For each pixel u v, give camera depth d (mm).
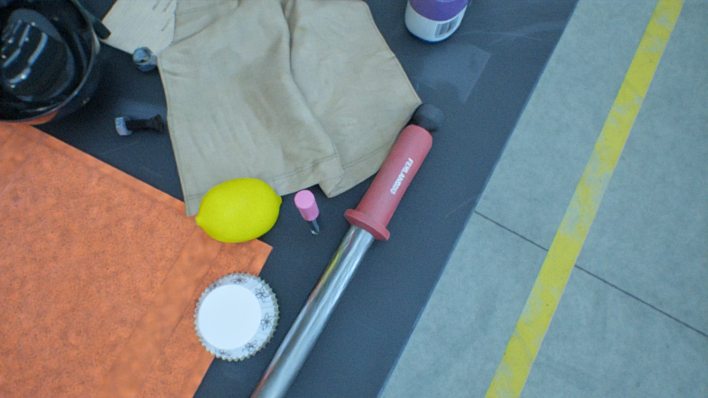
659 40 1270
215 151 363
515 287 1067
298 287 333
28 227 343
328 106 375
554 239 1101
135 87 383
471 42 396
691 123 1194
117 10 401
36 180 354
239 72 378
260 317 302
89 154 365
